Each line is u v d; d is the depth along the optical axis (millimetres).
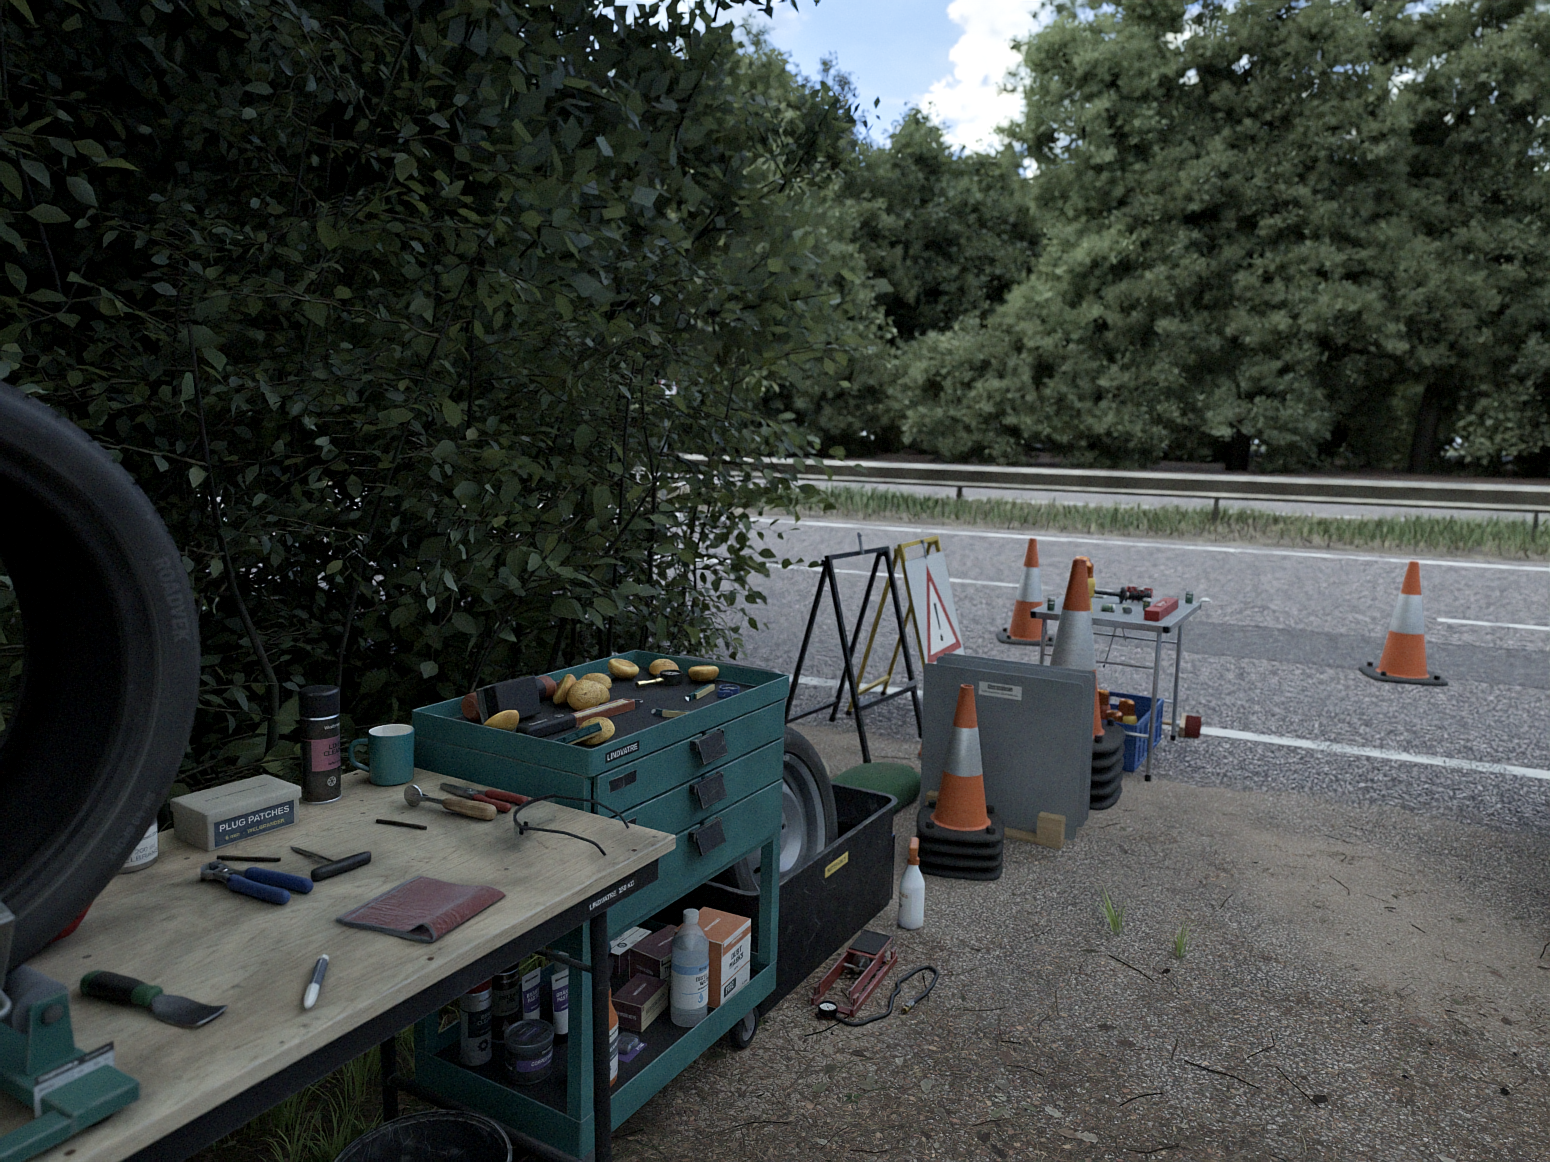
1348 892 3616
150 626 1158
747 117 7254
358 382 2962
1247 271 27026
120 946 1379
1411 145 28149
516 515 2888
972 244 43093
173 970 1322
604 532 3367
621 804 1990
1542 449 28227
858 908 3197
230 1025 1207
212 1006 1236
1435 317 26735
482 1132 1907
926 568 5584
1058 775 3924
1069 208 29308
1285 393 26699
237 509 2964
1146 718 4936
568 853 1693
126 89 4660
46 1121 1007
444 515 3040
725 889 2695
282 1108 2249
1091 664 4423
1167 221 27557
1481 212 27554
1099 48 26950
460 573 3620
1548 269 26741
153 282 4432
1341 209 26598
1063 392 28369
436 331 3434
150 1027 1202
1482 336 26424
